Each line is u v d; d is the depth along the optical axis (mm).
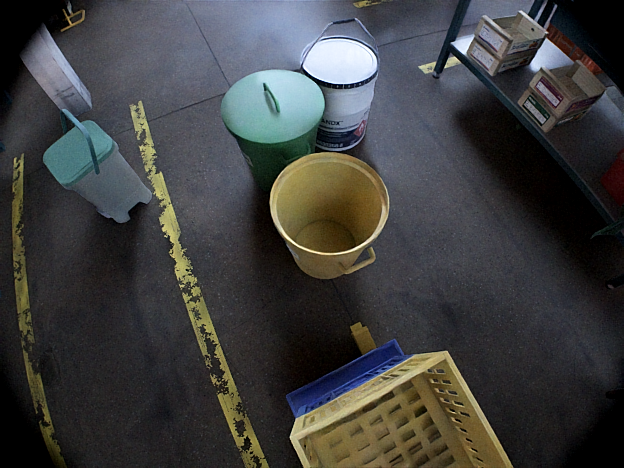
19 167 1493
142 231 1336
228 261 1281
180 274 1257
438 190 1426
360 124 1404
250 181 1442
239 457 992
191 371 1106
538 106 1232
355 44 1257
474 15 2056
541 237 1331
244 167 1474
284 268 1270
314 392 945
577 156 1215
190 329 1169
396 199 1405
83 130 952
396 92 1686
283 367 1117
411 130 1572
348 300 1217
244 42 1873
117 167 1134
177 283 1242
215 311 1198
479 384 1088
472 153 1517
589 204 1406
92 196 1123
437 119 1607
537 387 1076
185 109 1632
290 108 1048
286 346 1147
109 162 1089
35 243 1310
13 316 1167
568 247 1311
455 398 620
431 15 2029
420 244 1315
